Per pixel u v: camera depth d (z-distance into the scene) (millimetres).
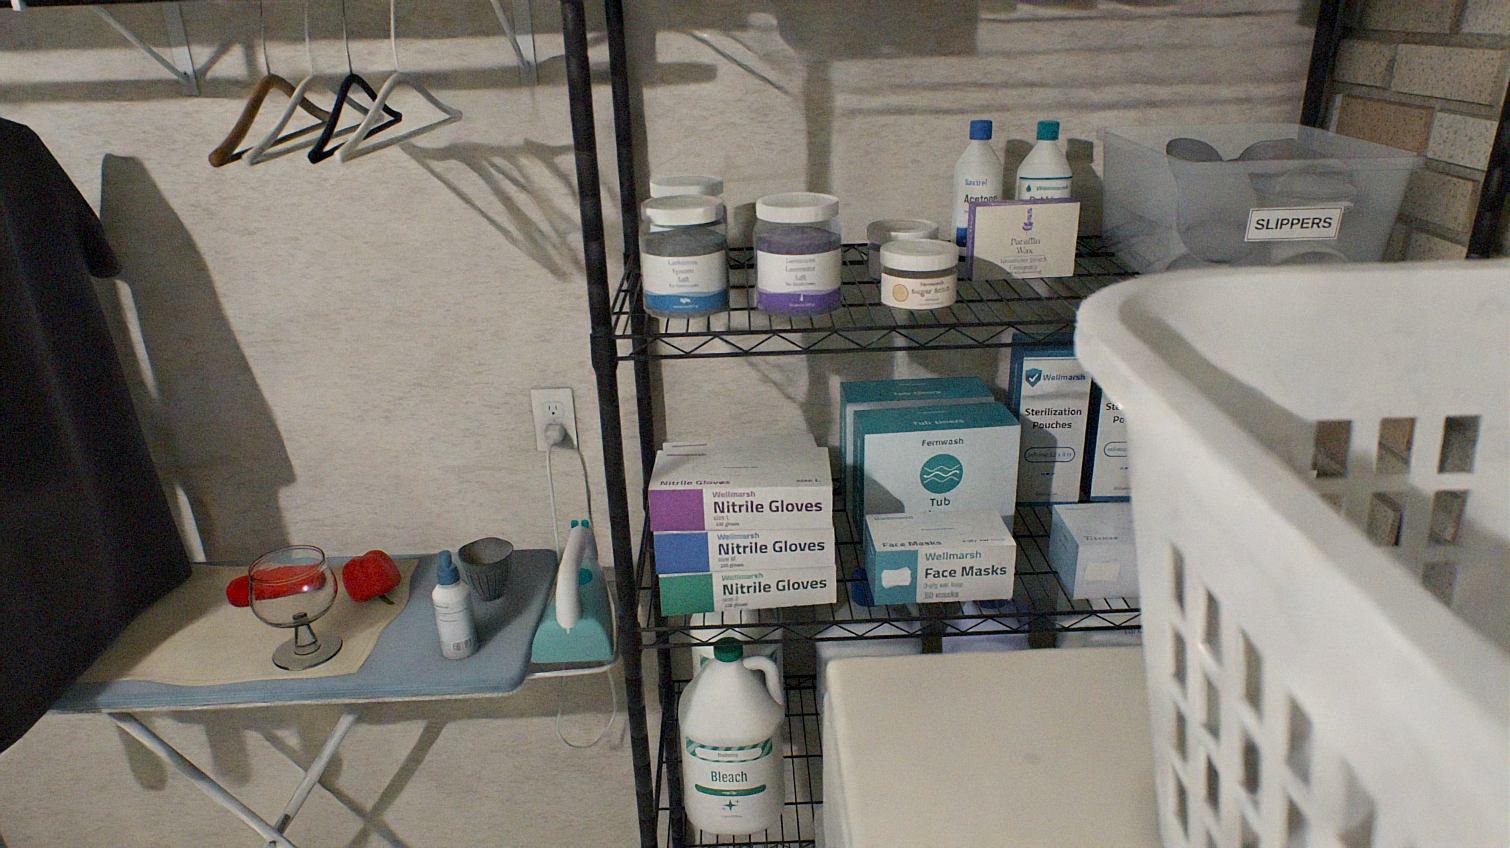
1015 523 1832
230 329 1649
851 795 563
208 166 1549
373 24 1478
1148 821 538
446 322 1655
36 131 1521
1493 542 554
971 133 1449
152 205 1569
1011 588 1391
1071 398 1568
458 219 1591
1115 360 408
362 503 1778
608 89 1522
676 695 1958
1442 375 530
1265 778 365
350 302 1638
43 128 1520
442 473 1760
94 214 1512
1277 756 351
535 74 1507
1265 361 527
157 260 1602
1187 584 414
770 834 2102
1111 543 1360
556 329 1665
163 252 1597
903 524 1425
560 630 1452
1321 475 1606
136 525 1572
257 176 1556
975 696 637
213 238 1591
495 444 1742
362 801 2036
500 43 1493
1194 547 398
